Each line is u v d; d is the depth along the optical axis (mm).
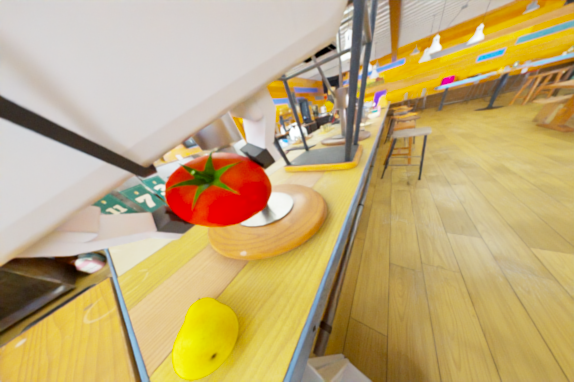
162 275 299
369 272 1005
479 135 2606
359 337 740
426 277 899
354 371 582
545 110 2380
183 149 2814
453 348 641
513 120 2848
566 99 2163
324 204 340
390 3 2074
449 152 2303
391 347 686
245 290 228
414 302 808
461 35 5030
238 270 264
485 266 876
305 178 575
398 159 2534
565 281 739
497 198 1295
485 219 1145
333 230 295
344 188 433
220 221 67
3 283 1242
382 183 1973
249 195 67
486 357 601
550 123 2195
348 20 751
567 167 1421
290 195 417
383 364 648
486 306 729
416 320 745
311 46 50
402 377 607
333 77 6750
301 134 817
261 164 86
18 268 1338
